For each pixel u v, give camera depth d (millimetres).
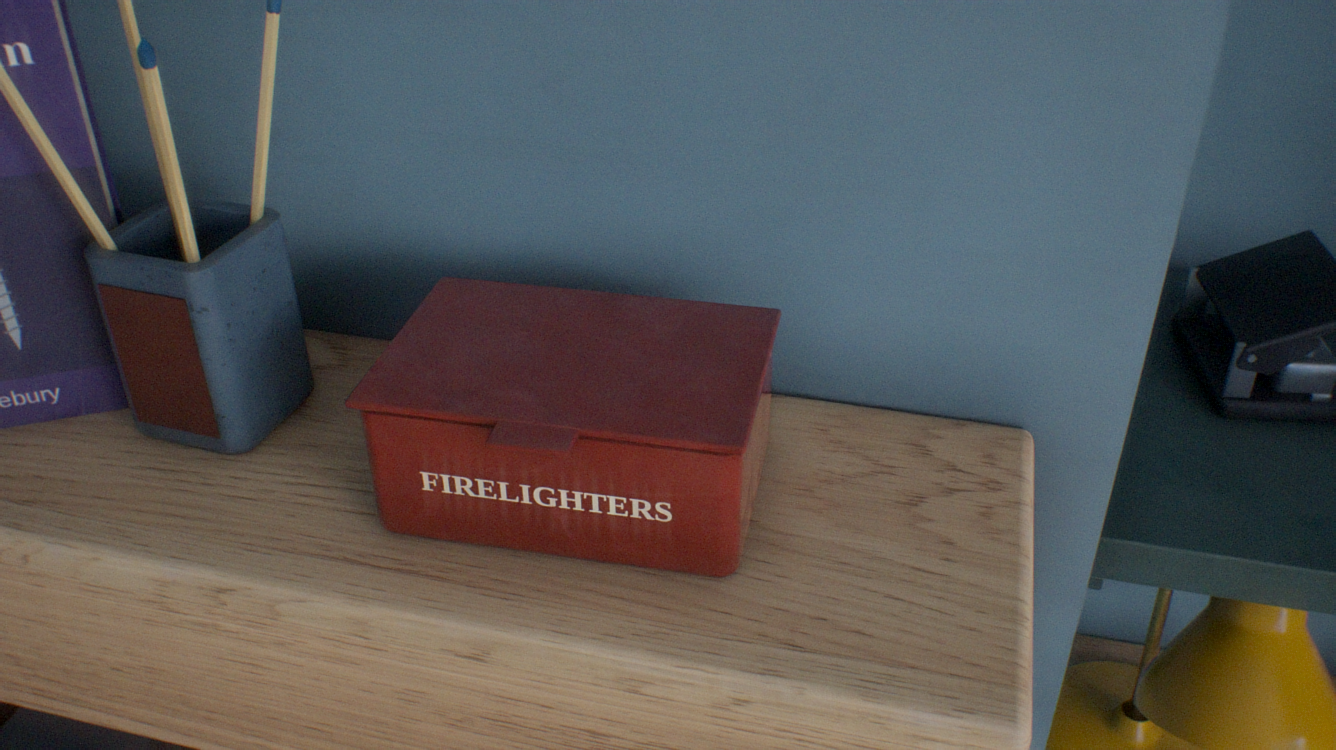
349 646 459
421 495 465
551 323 493
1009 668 420
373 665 461
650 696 430
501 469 449
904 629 436
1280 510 626
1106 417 536
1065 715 982
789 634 434
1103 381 527
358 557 471
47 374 539
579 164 537
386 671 461
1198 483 646
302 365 553
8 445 535
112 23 560
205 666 491
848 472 516
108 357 544
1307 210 836
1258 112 809
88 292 525
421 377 459
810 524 487
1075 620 602
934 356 542
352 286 607
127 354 509
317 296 616
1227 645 668
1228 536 608
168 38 556
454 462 452
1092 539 573
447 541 479
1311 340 667
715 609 446
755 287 547
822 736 418
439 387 453
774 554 472
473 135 543
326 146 566
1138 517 622
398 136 553
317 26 533
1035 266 507
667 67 502
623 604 448
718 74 498
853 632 435
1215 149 830
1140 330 510
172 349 498
